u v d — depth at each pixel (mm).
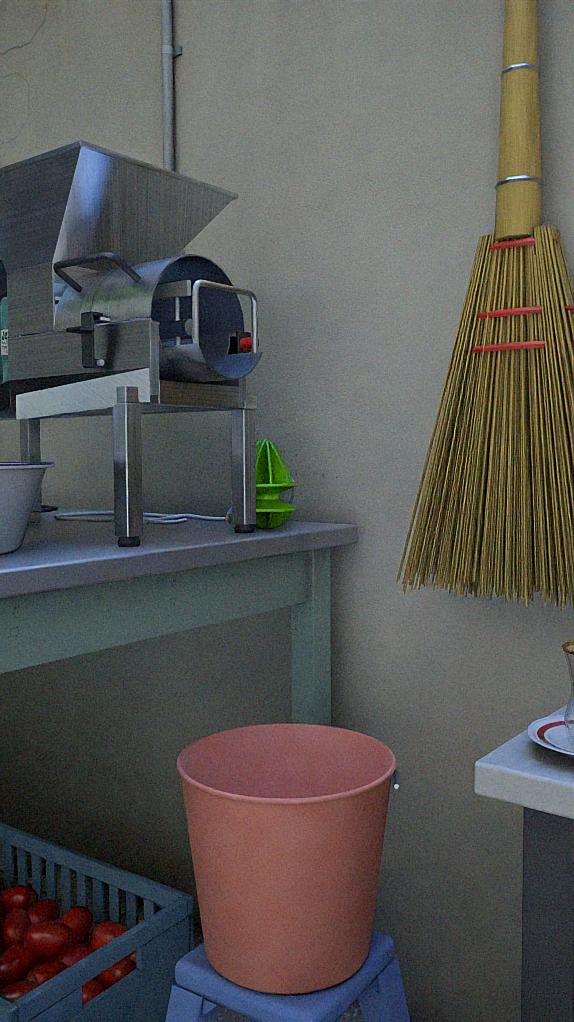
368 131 1292
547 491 1063
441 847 1282
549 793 669
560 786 663
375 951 1054
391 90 1264
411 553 1171
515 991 1221
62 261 1073
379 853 1011
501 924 1229
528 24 1064
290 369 1406
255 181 1429
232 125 1452
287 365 1409
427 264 1244
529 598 1177
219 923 980
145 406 1298
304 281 1379
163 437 1595
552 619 1158
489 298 1102
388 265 1284
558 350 1050
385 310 1291
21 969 1308
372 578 1330
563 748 698
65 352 1126
